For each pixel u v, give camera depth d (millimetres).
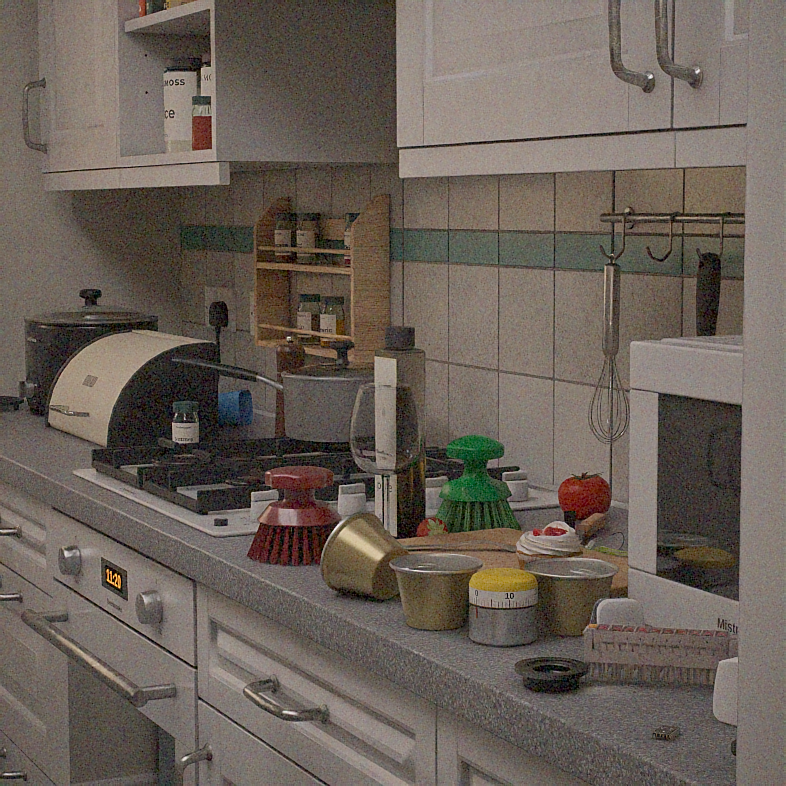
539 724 1399
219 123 2716
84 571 2508
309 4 2765
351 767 1748
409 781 1654
